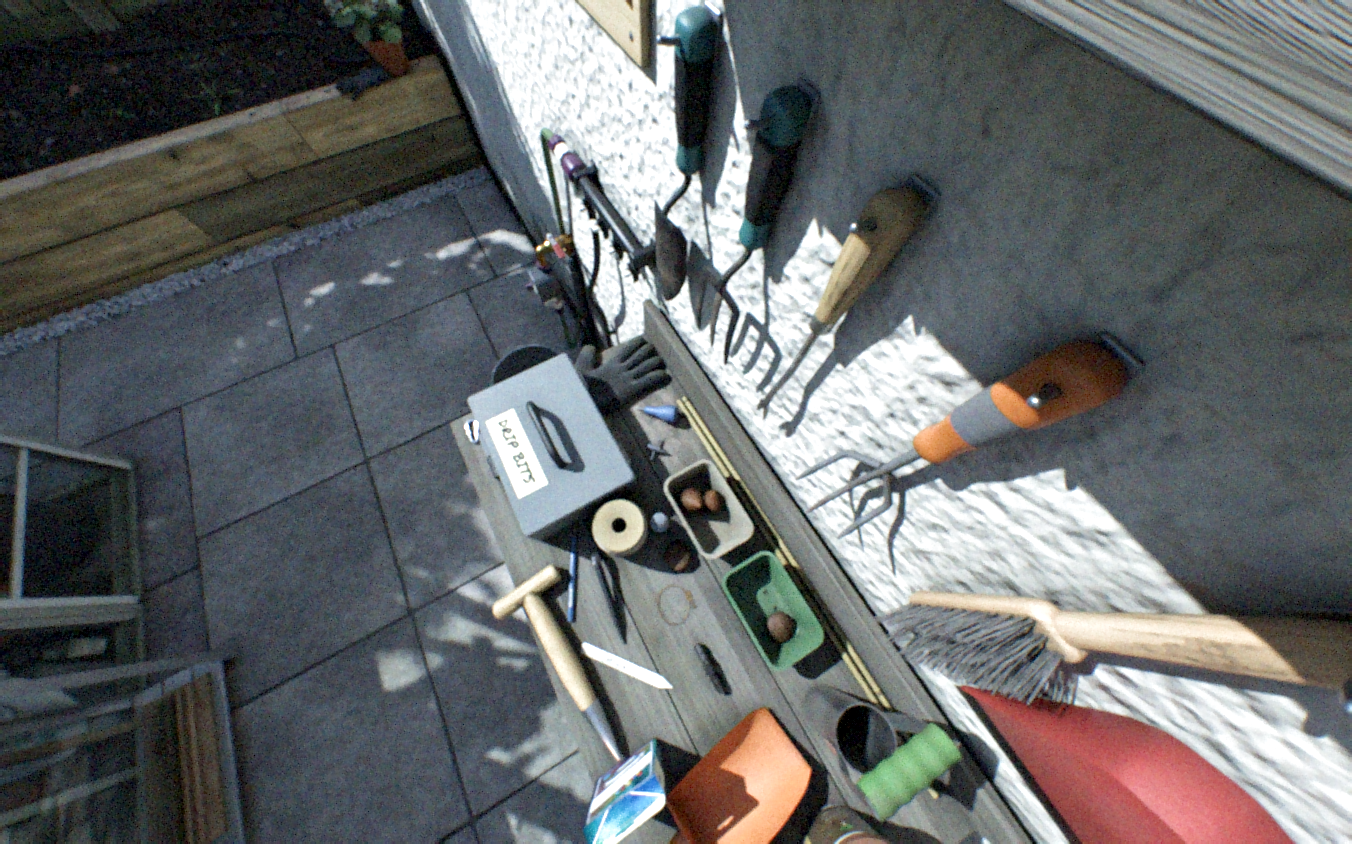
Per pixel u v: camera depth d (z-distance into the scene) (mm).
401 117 1839
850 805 543
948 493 334
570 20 542
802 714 583
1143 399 194
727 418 656
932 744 388
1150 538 219
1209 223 152
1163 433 193
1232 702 221
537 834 1123
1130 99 155
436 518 1464
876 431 379
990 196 211
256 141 1670
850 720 562
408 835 1126
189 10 1801
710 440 740
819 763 561
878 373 341
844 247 272
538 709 1236
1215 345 165
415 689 1260
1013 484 277
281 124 1665
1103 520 236
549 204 1248
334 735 1216
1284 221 138
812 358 414
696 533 677
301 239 1988
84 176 1518
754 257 422
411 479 1521
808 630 598
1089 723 289
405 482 1517
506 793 1158
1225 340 162
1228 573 196
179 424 1617
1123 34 58
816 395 439
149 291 1860
